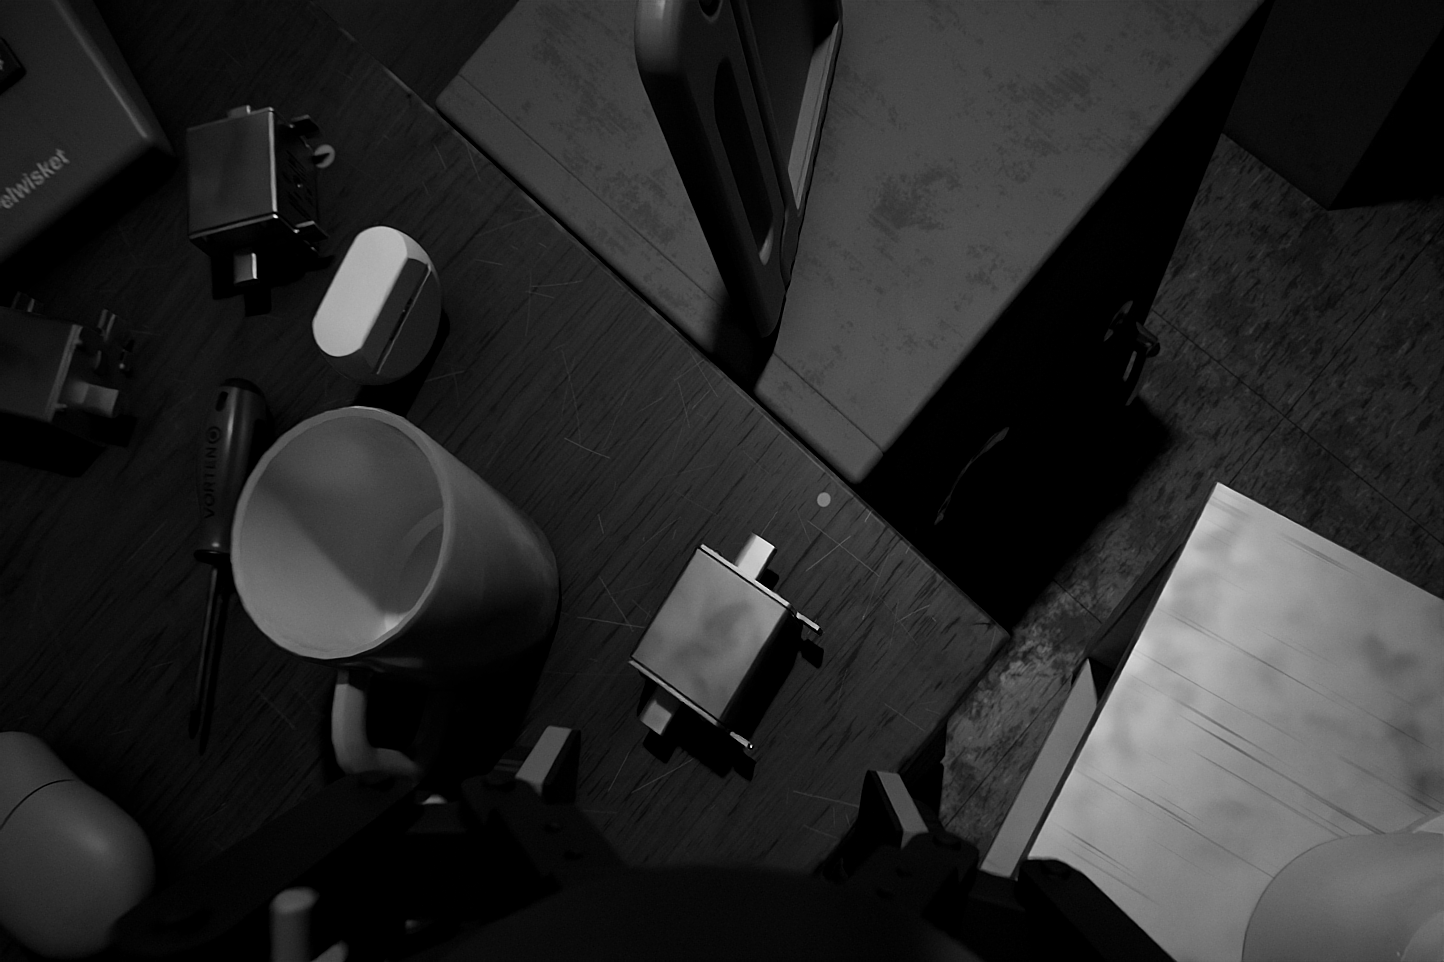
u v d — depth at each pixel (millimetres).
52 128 437
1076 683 947
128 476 440
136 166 445
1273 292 1104
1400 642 536
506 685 400
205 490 405
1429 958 370
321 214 443
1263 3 583
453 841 154
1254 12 581
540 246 424
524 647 380
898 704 376
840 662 381
